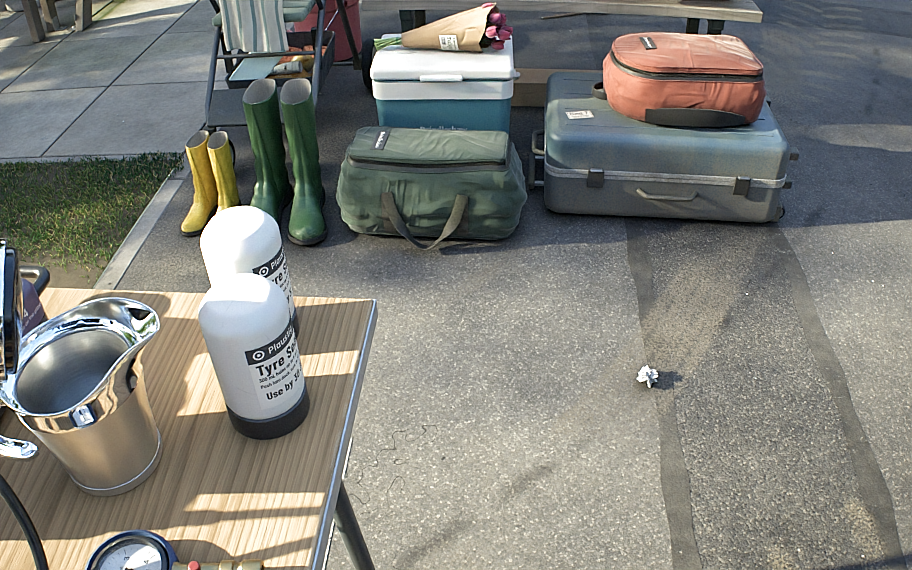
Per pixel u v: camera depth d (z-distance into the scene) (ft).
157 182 7.717
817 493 4.640
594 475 4.838
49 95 9.774
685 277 6.393
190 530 1.716
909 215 7.129
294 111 6.511
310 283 6.402
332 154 8.099
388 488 4.785
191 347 2.207
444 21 6.943
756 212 6.809
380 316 6.067
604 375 5.529
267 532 1.718
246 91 6.682
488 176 6.362
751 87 6.381
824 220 7.051
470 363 5.649
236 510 1.765
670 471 4.838
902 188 7.530
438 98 7.016
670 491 4.715
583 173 6.715
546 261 6.588
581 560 4.354
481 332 5.907
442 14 11.487
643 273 6.440
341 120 8.718
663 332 5.871
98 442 1.640
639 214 6.956
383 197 6.471
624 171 6.673
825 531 4.411
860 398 5.263
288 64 7.999
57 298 2.393
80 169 8.051
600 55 10.143
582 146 6.555
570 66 9.845
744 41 10.692
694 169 6.590
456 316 6.055
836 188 7.509
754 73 6.337
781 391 5.351
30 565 1.615
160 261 6.682
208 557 1.660
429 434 5.130
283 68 8.004
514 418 5.229
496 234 6.654
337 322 2.288
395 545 4.457
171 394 2.059
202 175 6.945
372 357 5.710
